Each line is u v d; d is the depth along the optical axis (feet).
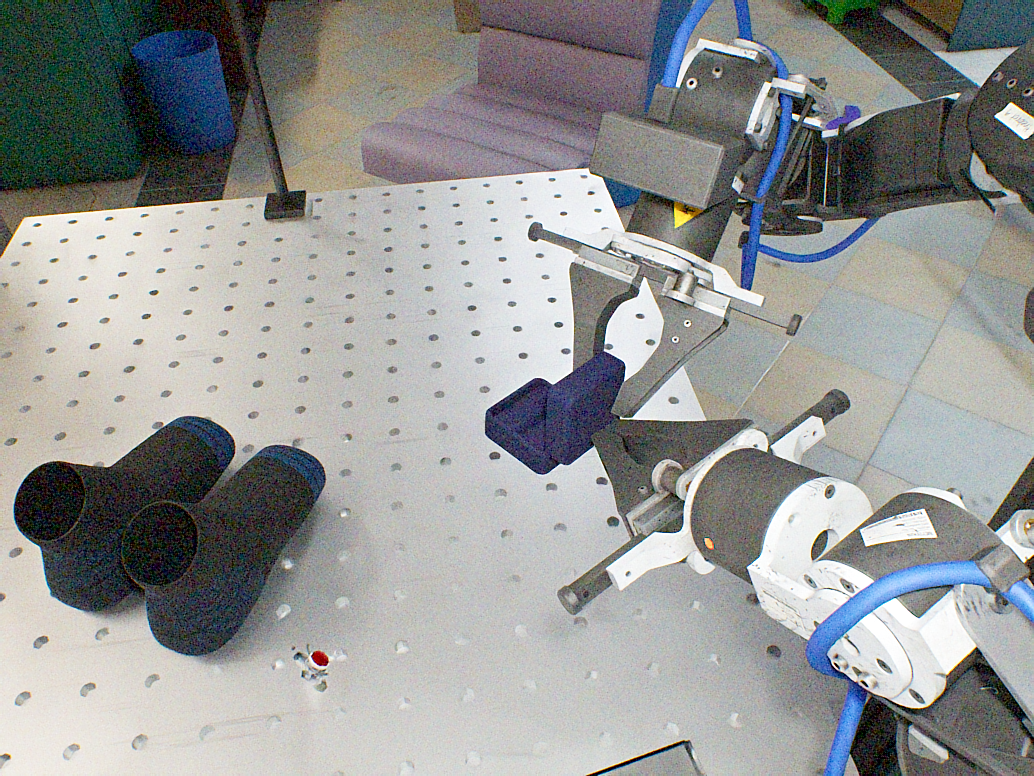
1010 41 11.373
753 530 1.026
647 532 1.180
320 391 2.975
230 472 2.696
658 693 2.107
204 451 2.517
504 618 2.276
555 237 1.661
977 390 6.392
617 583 1.139
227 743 2.036
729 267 7.683
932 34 11.855
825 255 2.152
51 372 3.085
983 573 0.789
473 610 2.297
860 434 6.074
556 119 4.997
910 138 1.756
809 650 0.908
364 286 3.447
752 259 1.781
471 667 2.171
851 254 7.797
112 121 8.715
